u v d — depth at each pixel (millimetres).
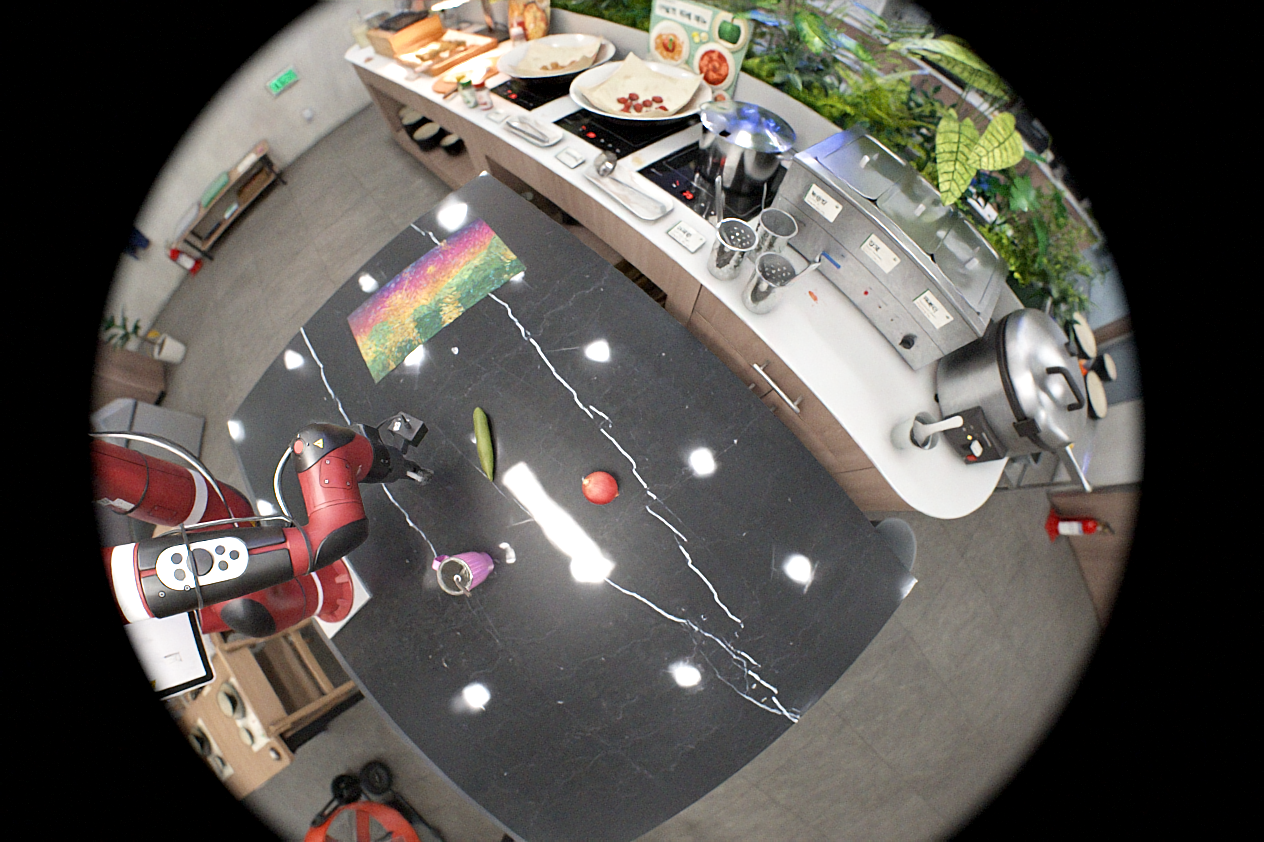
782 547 745
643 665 701
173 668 248
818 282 803
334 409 829
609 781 638
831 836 1153
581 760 652
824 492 766
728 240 717
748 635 708
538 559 752
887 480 709
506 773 642
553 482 783
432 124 1785
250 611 398
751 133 695
